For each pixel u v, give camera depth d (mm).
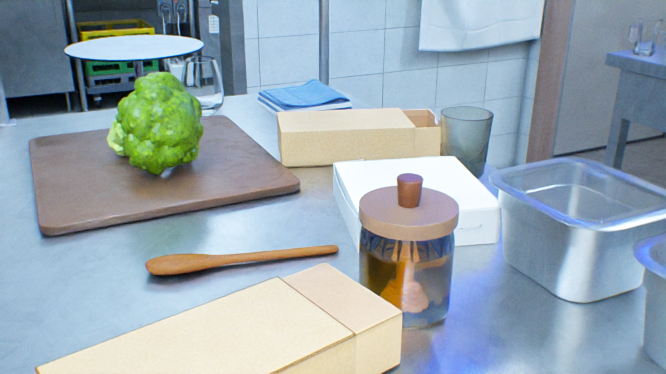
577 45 3424
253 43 2629
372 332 535
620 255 651
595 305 667
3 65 4168
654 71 1820
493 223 781
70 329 624
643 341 598
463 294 685
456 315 649
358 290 584
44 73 4292
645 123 1889
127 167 993
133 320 639
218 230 824
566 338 614
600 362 581
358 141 1033
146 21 5091
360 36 2831
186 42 2254
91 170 981
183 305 664
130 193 899
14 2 4071
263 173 972
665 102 1818
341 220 853
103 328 626
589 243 627
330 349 504
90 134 1145
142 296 679
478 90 3226
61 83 4360
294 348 500
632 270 674
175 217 860
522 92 3359
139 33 4841
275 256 748
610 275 660
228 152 1059
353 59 2856
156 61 4598
